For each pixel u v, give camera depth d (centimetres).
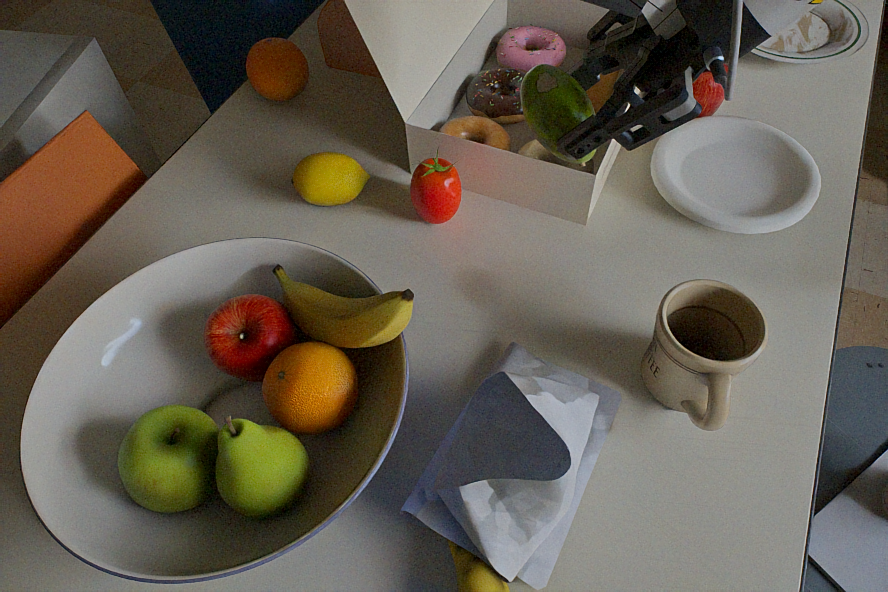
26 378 62.1
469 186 73.4
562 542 51.3
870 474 97.0
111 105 95.9
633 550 50.9
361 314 49.8
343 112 83.0
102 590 50.8
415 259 68.6
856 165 73.9
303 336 59.8
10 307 70.0
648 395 58.5
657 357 54.9
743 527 51.6
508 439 56.1
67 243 74.5
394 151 78.4
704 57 43.2
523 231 70.2
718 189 71.4
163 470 47.0
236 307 54.1
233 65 102.1
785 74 83.7
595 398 57.1
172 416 50.0
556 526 52.0
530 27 86.3
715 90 73.8
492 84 80.4
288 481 47.0
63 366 52.9
